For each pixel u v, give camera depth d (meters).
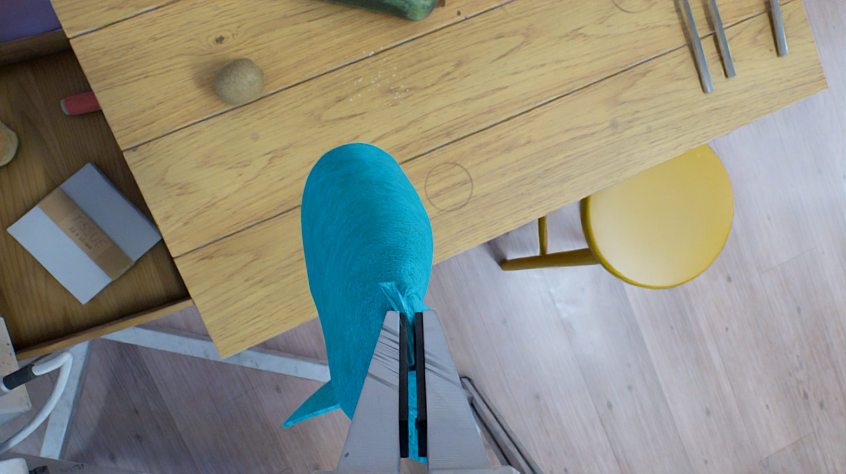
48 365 0.311
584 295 1.452
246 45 0.577
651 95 0.656
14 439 0.335
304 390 1.343
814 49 0.689
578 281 1.447
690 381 1.517
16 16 0.999
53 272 0.803
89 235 0.807
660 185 0.984
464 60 0.616
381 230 0.199
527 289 1.425
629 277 0.980
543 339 1.439
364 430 0.115
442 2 0.608
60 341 0.776
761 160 1.517
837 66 1.541
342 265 0.202
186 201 0.576
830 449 1.605
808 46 0.688
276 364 1.191
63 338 0.798
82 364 1.127
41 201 0.795
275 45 0.582
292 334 1.331
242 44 0.577
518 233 1.412
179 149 0.572
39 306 0.816
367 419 0.117
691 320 1.508
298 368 1.200
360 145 0.309
